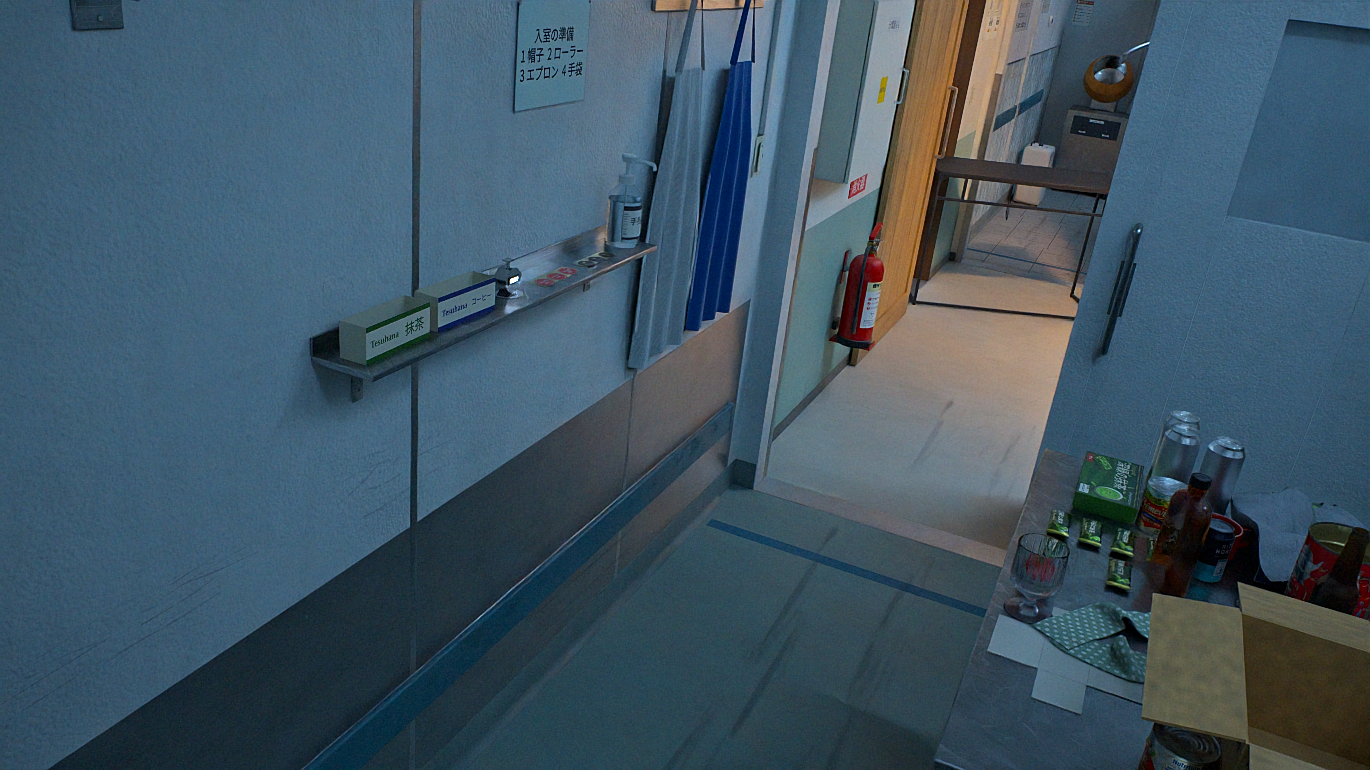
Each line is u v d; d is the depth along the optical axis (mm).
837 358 4791
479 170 1878
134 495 1369
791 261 3466
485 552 2263
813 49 3179
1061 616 1691
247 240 1430
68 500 1280
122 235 1252
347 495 1776
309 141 1487
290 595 1709
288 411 1592
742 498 3702
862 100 3539
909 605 3205
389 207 1681
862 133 3648
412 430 1897
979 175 5688
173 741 1551
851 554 3439
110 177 1218
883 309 5278
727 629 2994
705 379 3248
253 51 1357
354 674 1932
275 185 1450
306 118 1470
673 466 3128
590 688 2701
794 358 4123
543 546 2515
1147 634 1671
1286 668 1443
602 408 2615
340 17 1479
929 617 3158
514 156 1968
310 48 1443
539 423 2335
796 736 2621
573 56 2056
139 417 1344
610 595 2991
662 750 2525
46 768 1355
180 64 1264
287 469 1623
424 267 1806
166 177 1287
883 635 3049
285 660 1739
